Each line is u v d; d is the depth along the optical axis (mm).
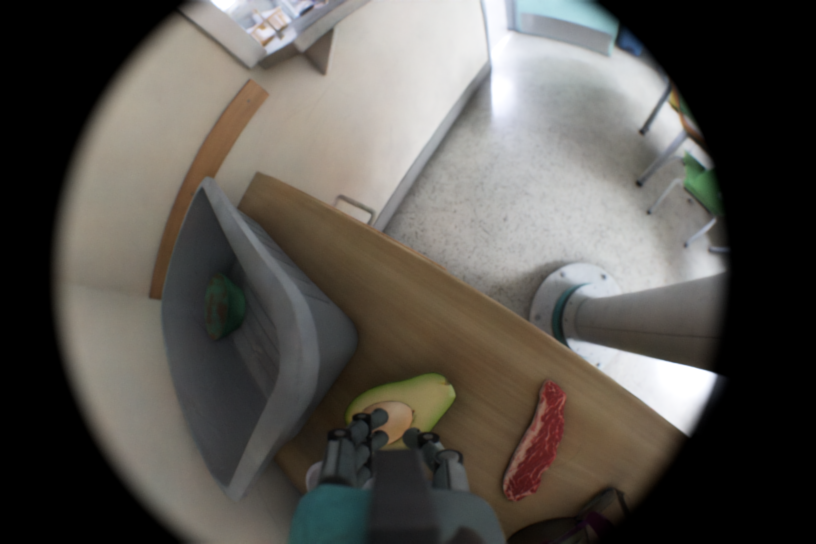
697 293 112
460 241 952
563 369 142
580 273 670
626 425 96
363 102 596
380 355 215
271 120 421
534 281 790
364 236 248
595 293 564
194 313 316
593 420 116
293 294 110
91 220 160
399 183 1022
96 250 188
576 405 128
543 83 859
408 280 217
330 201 752
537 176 840
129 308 269
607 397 115
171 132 245
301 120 486
